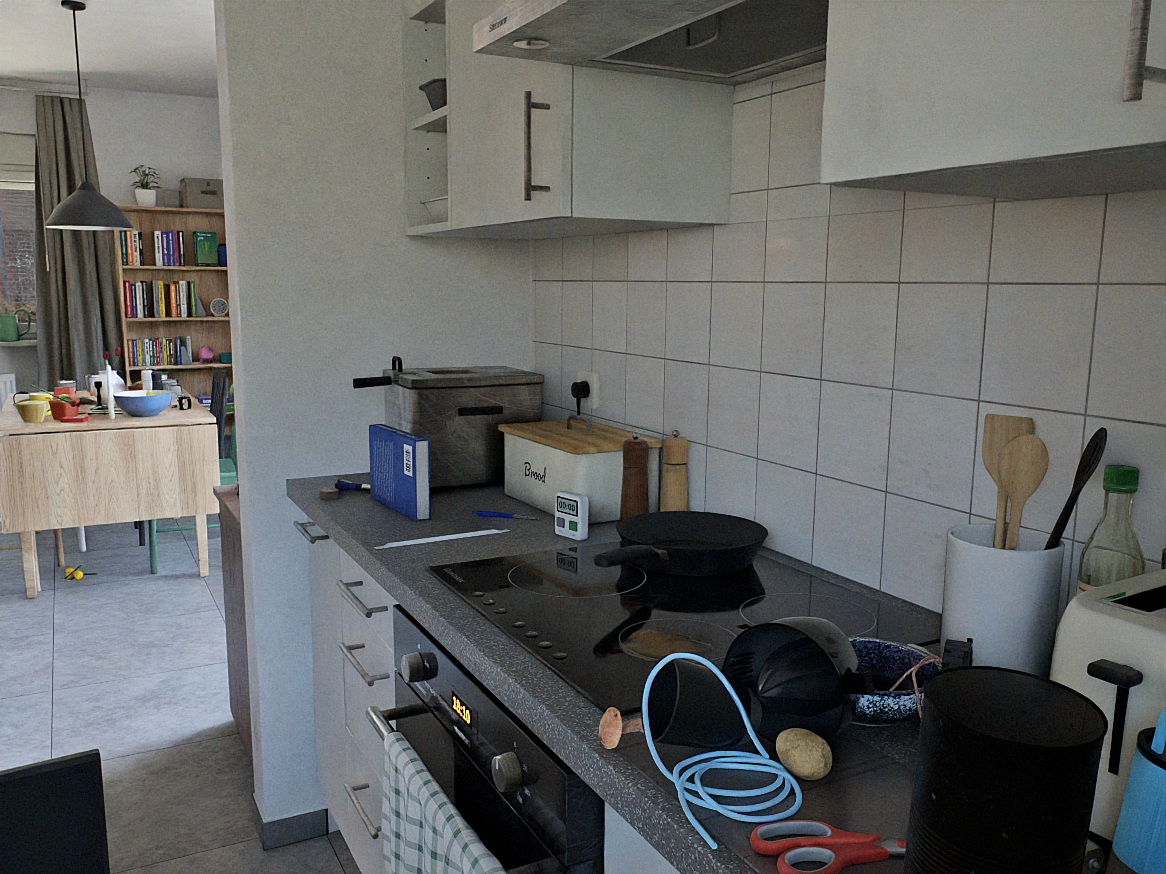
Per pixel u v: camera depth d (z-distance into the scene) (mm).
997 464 1181
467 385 2063
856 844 761
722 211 1686
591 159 1554
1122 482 1003
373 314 2272
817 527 1547
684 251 1821
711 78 1598
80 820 1550
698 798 849
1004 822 544
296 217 2158
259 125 2093
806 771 861
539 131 1593
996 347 1226
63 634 3747
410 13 2139
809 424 1547
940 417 1313
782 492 1618
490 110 1762
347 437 2288
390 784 1338
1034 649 1081
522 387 2116
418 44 2168
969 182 981
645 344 1967
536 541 1696
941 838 571
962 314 1269
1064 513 1092
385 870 1406
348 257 2225
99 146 6421
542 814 1051
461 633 1250
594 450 1794
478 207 1844
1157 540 1060
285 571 2267
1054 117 777
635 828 873
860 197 1414
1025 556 1060
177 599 4169
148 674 3376
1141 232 1052
